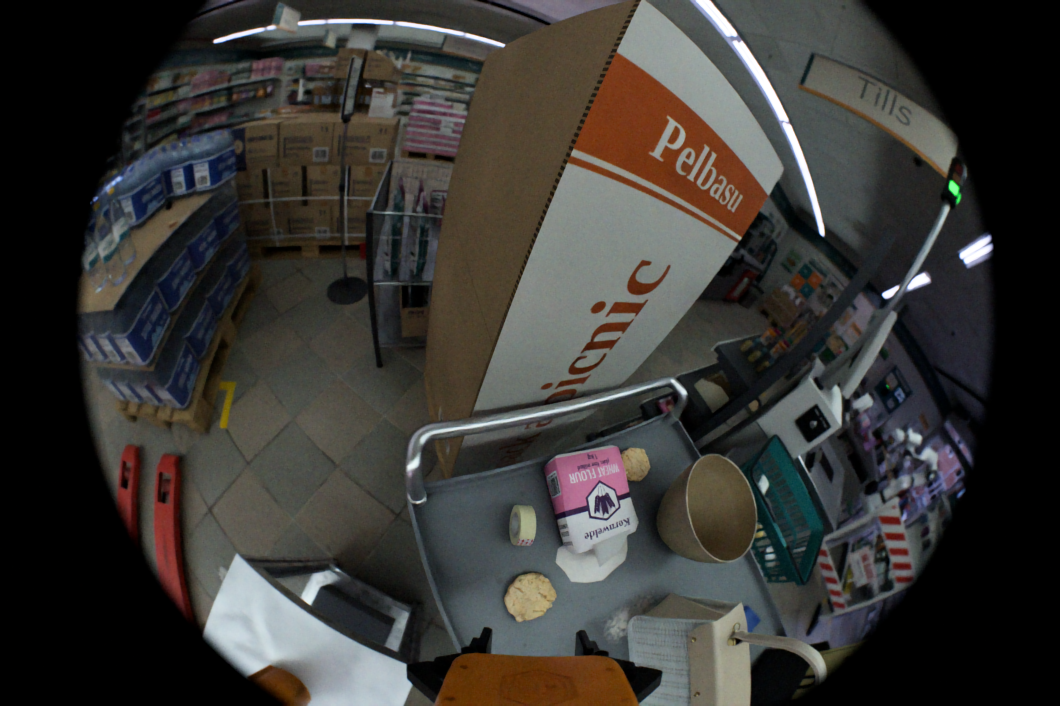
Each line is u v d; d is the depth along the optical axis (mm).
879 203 1495
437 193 1415
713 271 432
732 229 359
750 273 3802
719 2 824
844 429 984
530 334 366
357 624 327
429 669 62
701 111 193
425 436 273
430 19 3136
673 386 498
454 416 645
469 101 7309
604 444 442
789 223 5803
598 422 1515
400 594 580
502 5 1932
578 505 304
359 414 1057
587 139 194
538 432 717
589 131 189
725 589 253
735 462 784
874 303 3613
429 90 6403
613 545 275
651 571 280
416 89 6214
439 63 6016
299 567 316
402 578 633
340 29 3137
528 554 273
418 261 961
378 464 938
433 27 3039
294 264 1501
